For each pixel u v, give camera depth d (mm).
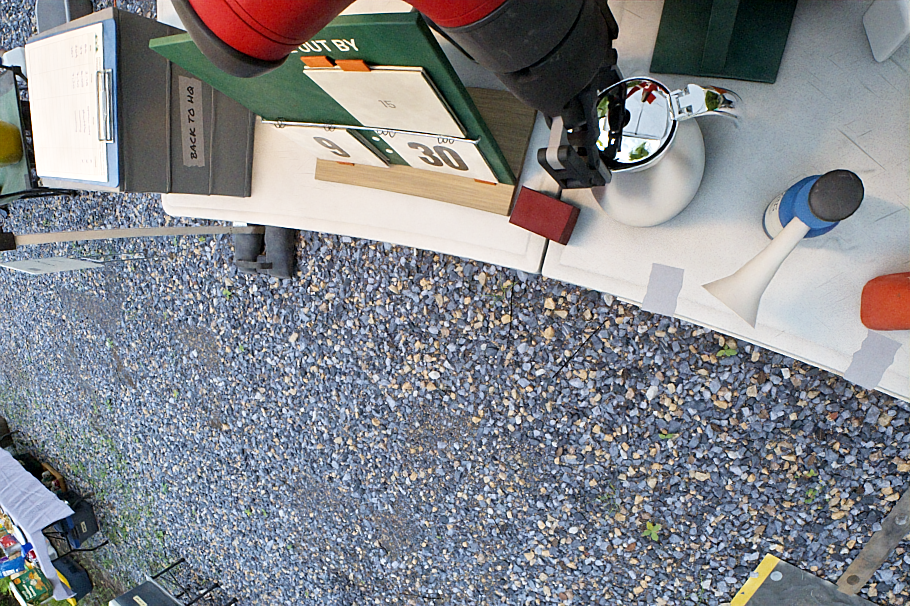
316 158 701
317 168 695
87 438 3532
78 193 2254
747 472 1136
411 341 1568
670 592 1411
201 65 428
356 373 1752
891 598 1009
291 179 744
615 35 275
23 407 4267
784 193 345
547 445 1460
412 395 1665
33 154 2075
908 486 902
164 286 2172
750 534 1194
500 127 527
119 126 551
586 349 1255
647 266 522
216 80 463
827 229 323
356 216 714
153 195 1943
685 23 374
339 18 298
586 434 1368
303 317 1772
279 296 1800
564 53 219
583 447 1392
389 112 429
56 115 599
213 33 204
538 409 1428
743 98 384
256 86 459
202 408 2409
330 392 1873
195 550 3203
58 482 4300
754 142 398
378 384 1724
